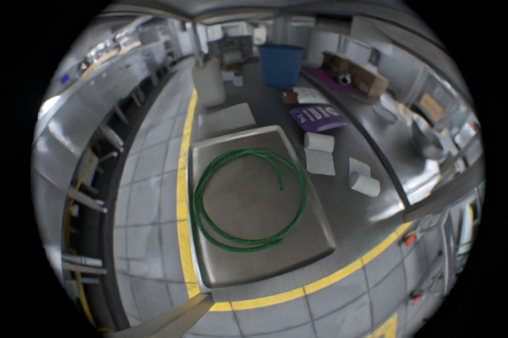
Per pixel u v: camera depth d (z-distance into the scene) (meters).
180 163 0.714
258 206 0.312
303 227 0.285
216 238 0.274
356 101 0.641
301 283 0.248
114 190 0.641
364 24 0.302
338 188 0.369
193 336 0.243
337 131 0.492
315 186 0.378
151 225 0.530
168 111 1.044
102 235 0.496
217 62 0.470
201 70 0.433
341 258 0.268
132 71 0.811
